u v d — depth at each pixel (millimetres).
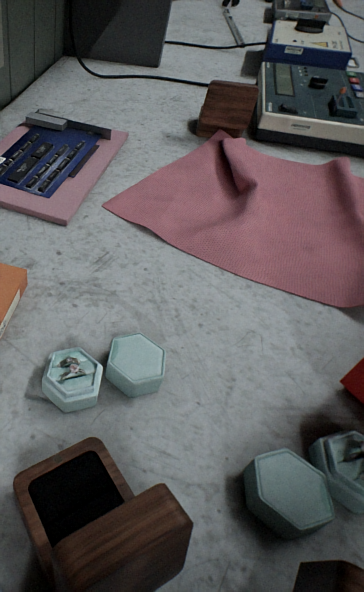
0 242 446
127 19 798
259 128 591
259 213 450
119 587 182
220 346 348
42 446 288
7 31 652
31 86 765
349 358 338
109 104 705
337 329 360
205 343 350
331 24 1054
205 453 284
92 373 308
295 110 573
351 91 628
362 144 556
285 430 296
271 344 349
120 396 315
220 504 261
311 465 259
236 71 815
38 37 761
